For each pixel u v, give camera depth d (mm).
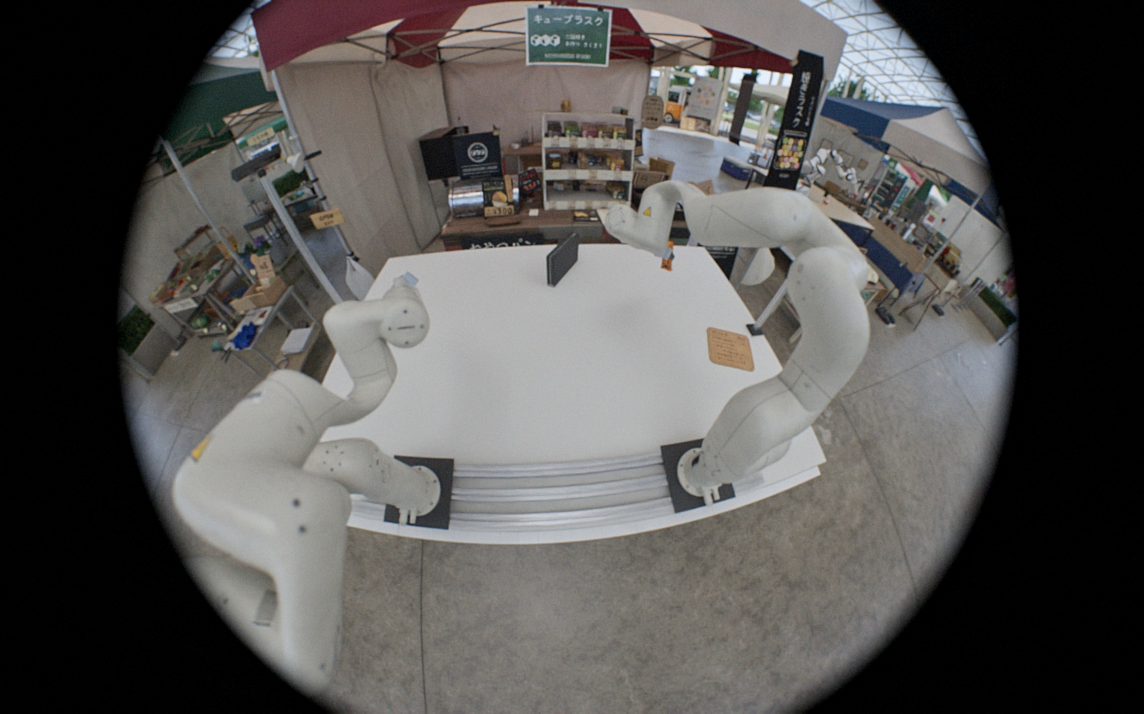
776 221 262
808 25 591
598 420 728
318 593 92
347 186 1427
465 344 889
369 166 1644
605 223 570
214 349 910
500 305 1015
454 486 591
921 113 1378
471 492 560
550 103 3163
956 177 1010
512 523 520
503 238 1559
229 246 1112
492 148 1548
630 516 536
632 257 1249
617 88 3046
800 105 924
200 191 1752
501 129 3372
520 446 673
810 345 249
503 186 1535
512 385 794
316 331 1719
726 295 1096
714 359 863
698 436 691
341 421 237
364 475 315
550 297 1049
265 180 433
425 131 2500
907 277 1924
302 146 879
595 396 777
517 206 1619
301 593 80
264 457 121
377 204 1828
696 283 1140
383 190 1889
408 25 1392
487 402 753
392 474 393
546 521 527
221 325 1750
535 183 1554
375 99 1528
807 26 597
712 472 366
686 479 573
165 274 1405
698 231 380
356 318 292
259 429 129
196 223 1805
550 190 1836
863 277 224
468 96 2928
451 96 2879
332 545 120
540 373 824
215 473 82
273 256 1731
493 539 517
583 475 627
